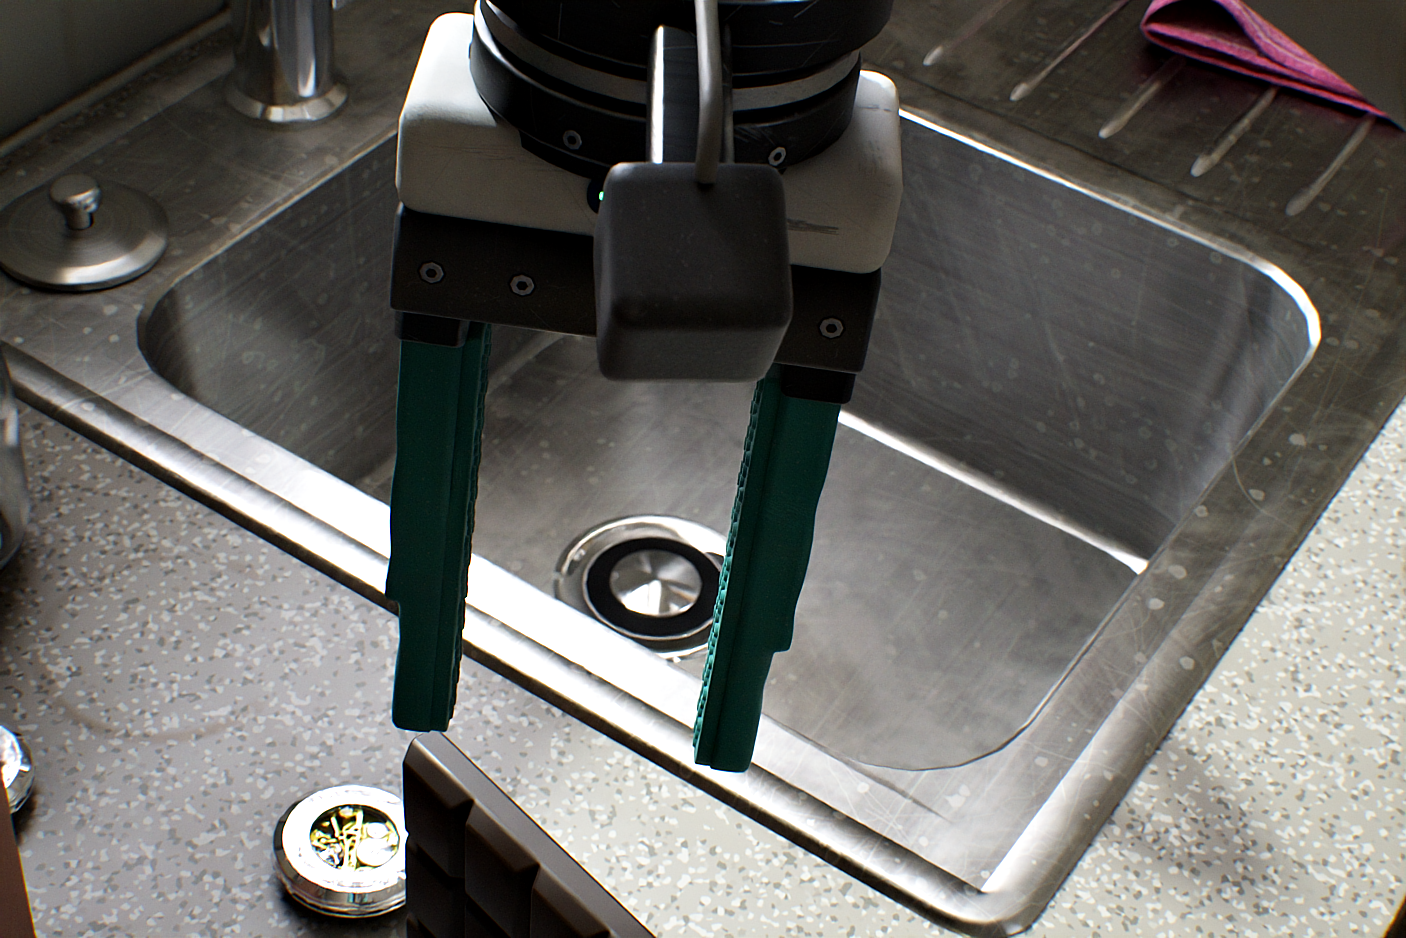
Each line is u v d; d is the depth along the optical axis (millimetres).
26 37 932
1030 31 1078
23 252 875
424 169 369
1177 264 970
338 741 722
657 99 324
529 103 356
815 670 990
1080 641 1015
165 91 971
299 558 779
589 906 472
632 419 1101
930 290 1050
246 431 821
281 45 937
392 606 764
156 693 731
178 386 907
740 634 438
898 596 1027
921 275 1049
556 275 380
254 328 938
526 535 1037
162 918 668
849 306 381
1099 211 979
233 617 758
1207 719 758
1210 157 1007
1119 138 1017
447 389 407
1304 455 857
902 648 1003
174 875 679
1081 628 1021
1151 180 984
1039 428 1054
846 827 708
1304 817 731
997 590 1035
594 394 1112
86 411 820
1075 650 1011
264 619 758
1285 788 739
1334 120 1042
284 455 814
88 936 661
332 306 979
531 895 478
